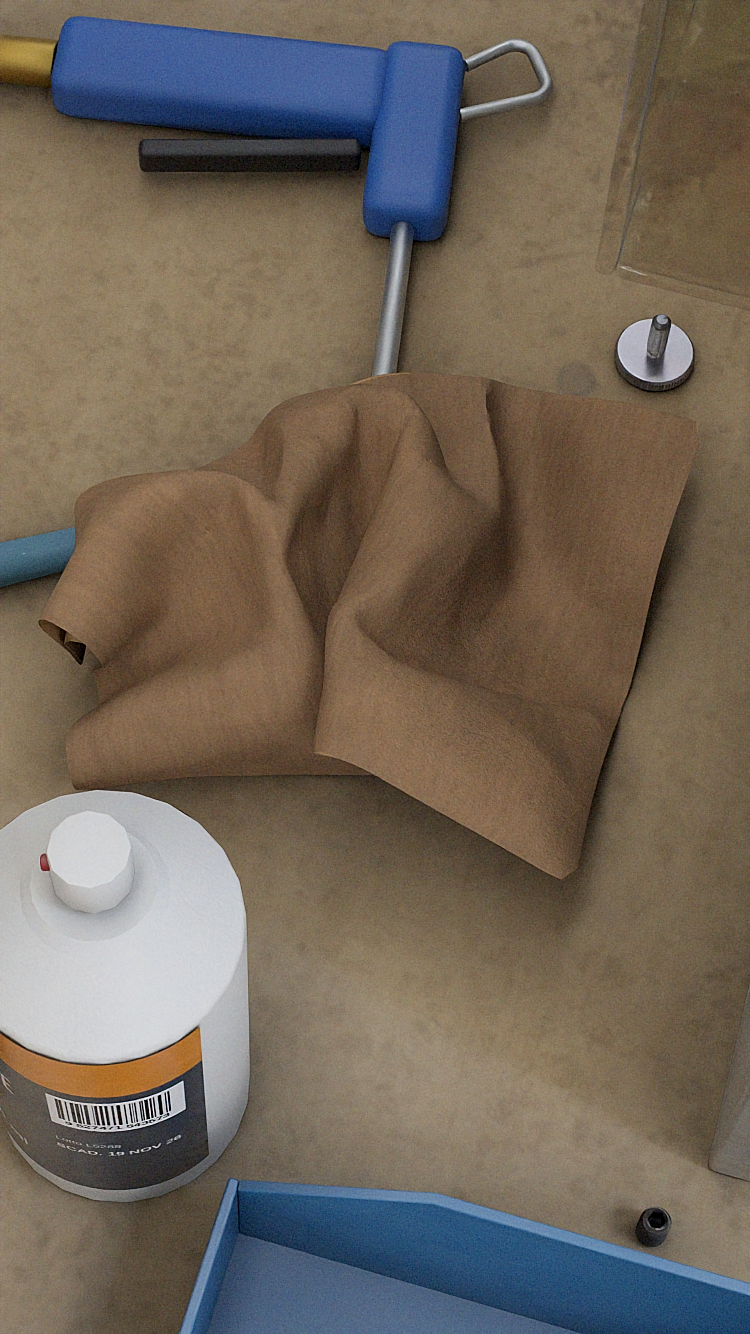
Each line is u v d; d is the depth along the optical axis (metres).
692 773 0.736
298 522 0.706
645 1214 0.665
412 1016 0.700
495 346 0.800
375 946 0.709
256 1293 0.661
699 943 0.712
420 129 0.812
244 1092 0.671
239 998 0.609
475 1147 0.684
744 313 0.809
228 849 0.720
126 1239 0.670
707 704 0.746
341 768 0.720
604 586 0.746
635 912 0.716
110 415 0.784
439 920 0.713
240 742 0.702
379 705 0.680
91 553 0.699
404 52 0.826
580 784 0.702
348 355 0.796
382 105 0.818
